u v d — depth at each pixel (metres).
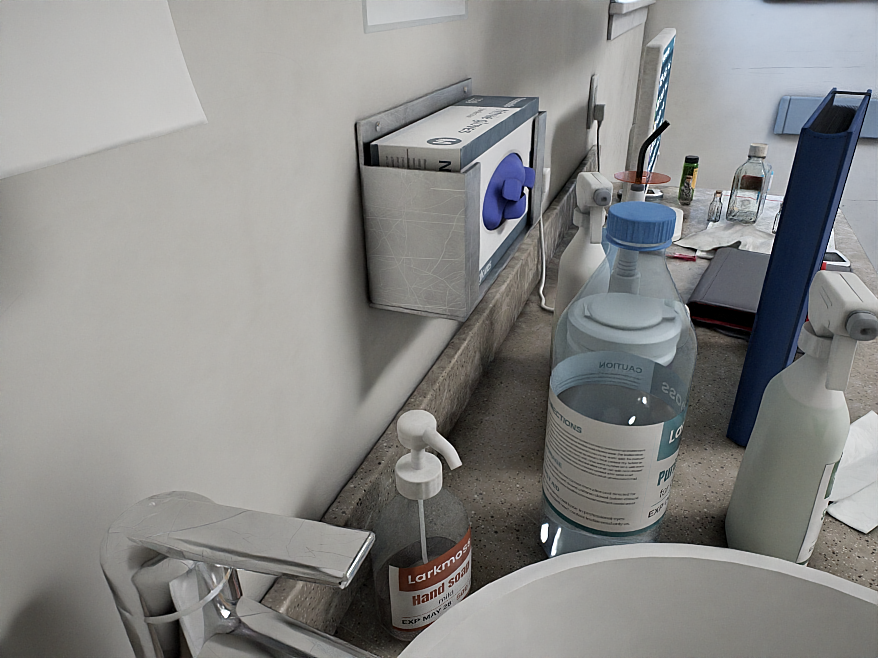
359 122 0.442
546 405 0.759
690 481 0.638
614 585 0.386
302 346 0.424
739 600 0.383
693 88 2.520
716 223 1.311
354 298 0.485
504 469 0.660
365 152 0.455
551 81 1.030
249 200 0.347
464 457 0.678
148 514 0.233
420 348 0.641
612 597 0.389
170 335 0.306
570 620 0.388
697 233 1.256
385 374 0.566
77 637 0.281
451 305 0.478
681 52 2.479
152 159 0.279
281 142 0.367
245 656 0.237
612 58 1.713
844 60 2.304
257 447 0.392
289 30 0.358
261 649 0.237
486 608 0.353
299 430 0.437
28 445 0.244
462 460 0.674
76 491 0.268
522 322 0.949
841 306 0.409
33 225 0.232
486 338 0.800
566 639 0.392
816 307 0.456
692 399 0.764
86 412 0.267
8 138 0.156
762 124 2.489
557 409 0.480
